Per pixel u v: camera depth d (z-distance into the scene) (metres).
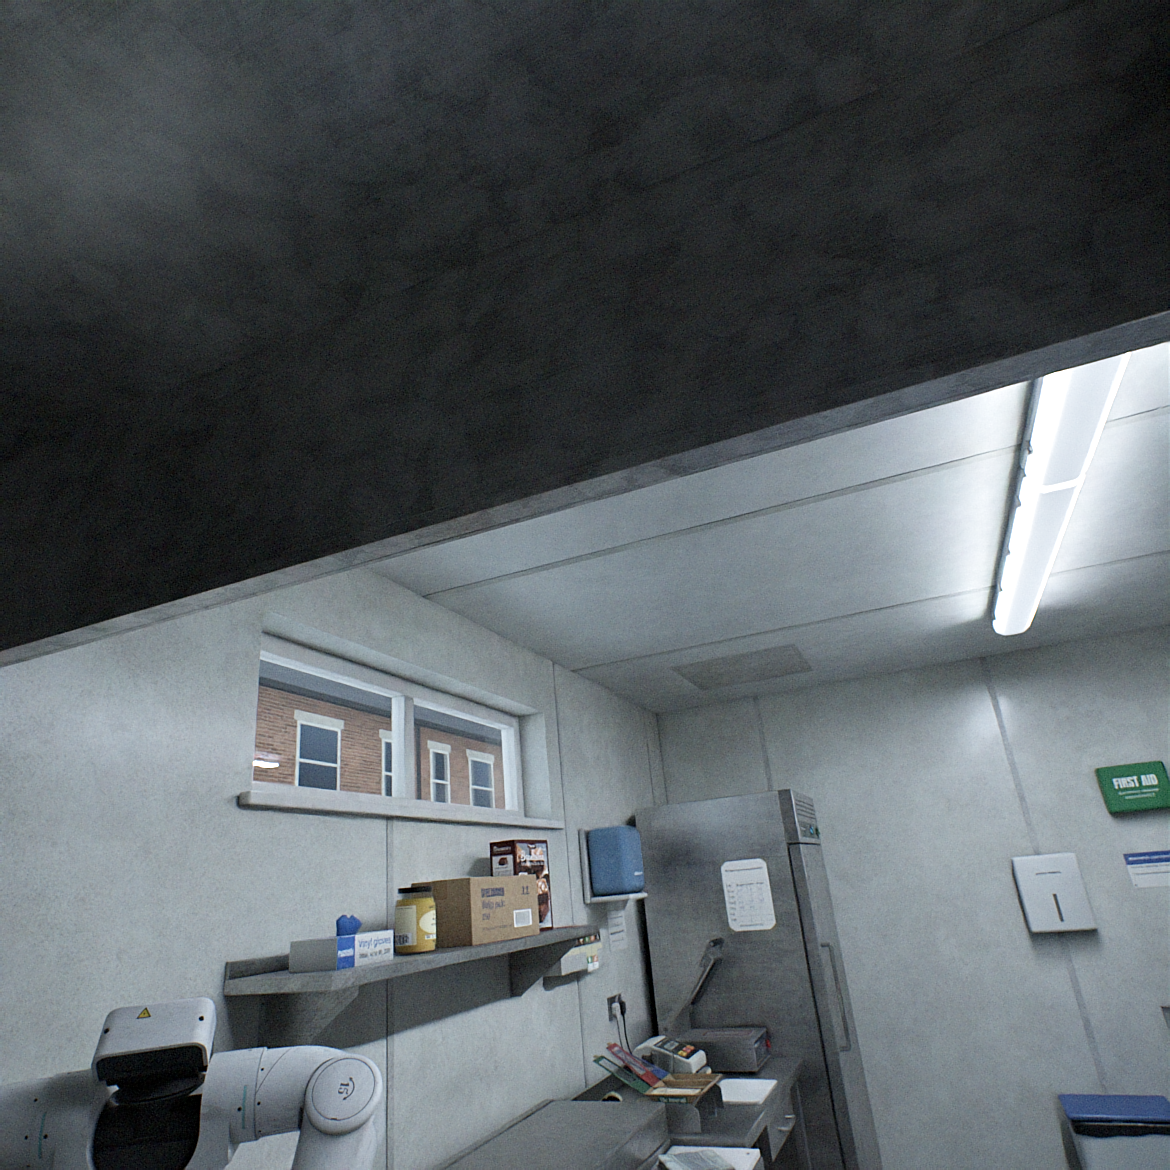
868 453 2.000
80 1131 0.935
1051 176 0.742
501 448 0.914
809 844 3.986
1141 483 2.308
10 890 1.294
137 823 1.525
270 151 0.858
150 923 1.504
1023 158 0.759
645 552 2.474
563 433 0.884
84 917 1.393
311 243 0.980
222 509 1.084
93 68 0.761
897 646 3.816
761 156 0.889
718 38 0.784
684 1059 2.920
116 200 0.899
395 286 1.061
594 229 0.959
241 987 1.600
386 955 1.779
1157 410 1.915
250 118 0.821
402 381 1.015
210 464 1.125
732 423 0.758
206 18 0.727
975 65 0.812
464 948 1.982
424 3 0.730
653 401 0.848
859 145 0.840
